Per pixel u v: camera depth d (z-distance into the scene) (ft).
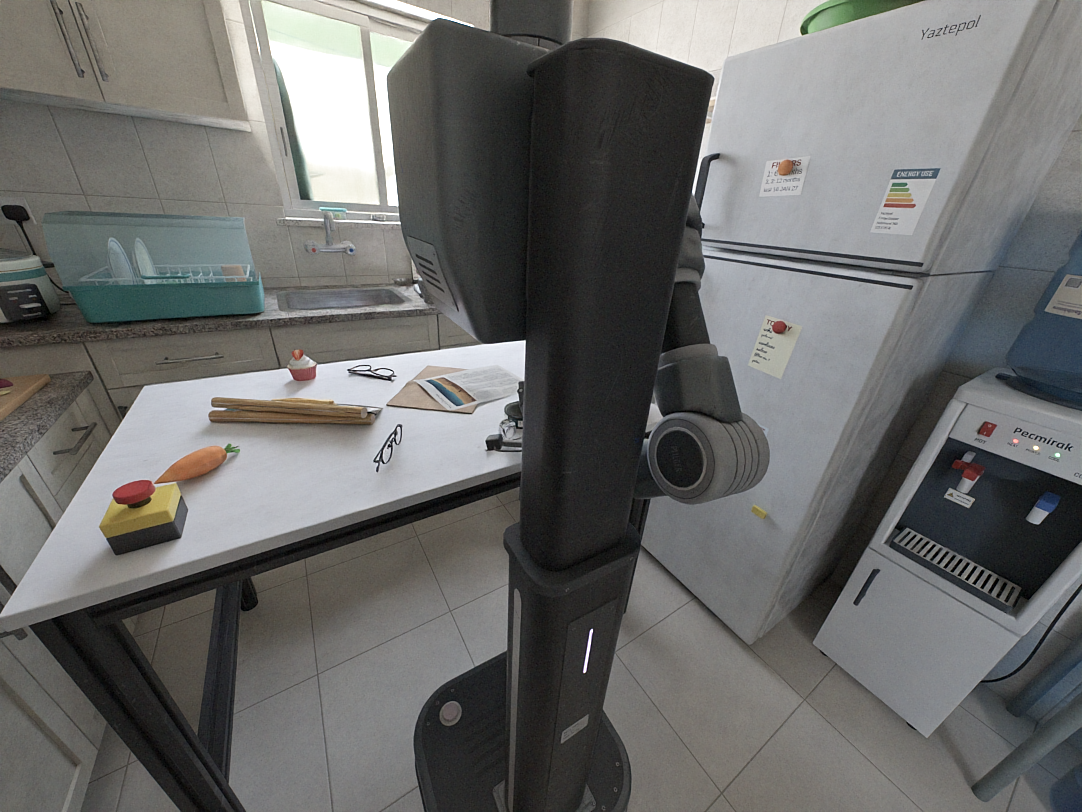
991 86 2.081
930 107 2.281
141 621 4.115
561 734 1.788
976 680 3.162
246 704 3.512
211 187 5.155
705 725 3.593
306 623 4.207
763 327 3.342
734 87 3.165
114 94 3.840
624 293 0.985
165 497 1.845
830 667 4.143
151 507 1.782
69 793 2.639
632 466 1.307
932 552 3.355
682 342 1.376
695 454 1.253
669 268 1.028
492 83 0.895
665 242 0.985
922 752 3.513
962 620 3.163
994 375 3.207
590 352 1.008
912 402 3.659
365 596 4.536
